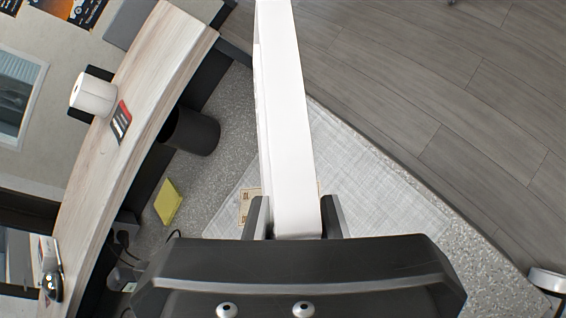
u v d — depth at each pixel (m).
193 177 0.631
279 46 0.160
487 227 0.986
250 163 0.539
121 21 1.858
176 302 0.083
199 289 0.088
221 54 0.625
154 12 0.564
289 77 0.154
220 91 0.648
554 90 0.898
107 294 0.782
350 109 1.506
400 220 0.361
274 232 0.140
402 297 0.081
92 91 0.517
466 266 0.295
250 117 0.570
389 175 0.385
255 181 0.522
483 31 1.149
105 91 0.540
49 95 1.906
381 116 1.394
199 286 0.088
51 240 0.673
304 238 0.148
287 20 0.166
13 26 1.455
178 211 0.636
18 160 1.967
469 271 0.291
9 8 1.364
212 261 0.097
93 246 0.502
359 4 1.627
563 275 0.693
